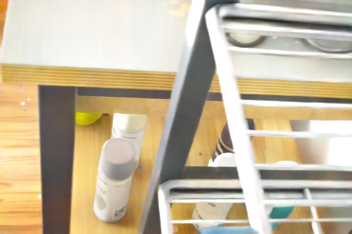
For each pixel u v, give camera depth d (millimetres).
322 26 380
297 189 557
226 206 997
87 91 545
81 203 1068
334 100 601
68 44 500
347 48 536
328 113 711
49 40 499
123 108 657
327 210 1211
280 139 1279
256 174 271
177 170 515
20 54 481
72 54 493
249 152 279
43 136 587
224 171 555
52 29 510
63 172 644
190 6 572
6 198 1331
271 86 534
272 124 1306
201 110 448
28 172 1391
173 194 525
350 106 316
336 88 547
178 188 527
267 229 250
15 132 1465
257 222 253
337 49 542
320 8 394
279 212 1029
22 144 1444
